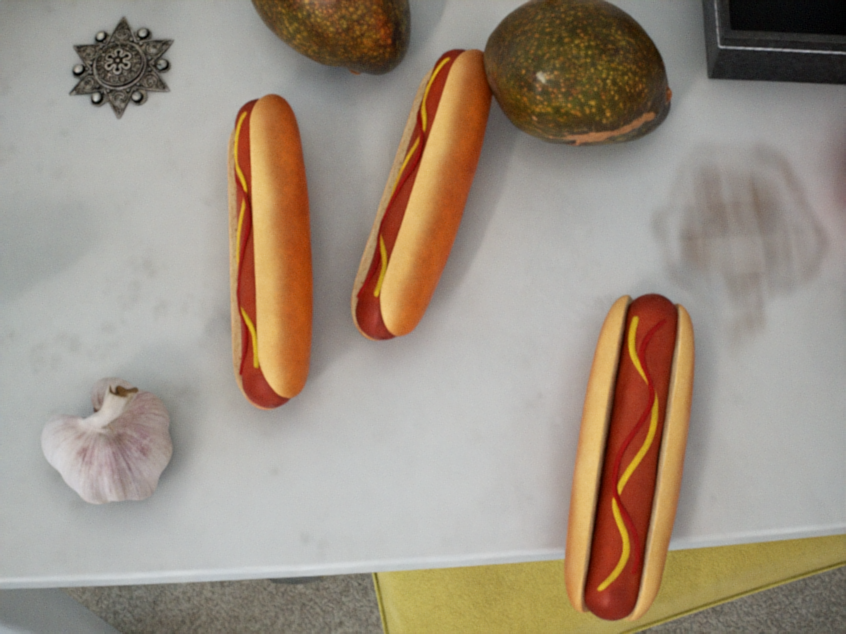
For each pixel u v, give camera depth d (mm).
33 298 677
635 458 615
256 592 1361
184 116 708
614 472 614
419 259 635
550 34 631
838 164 696
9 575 632
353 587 1362
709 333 667
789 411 654
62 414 619
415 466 648
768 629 1342
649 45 652
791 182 693
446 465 648
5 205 693
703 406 655
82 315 673
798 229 684
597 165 697
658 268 678
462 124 656
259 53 719
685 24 723
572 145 672
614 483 612
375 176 696
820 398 656
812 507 638
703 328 668
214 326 671
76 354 667
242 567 633
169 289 677
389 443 651
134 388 594
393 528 638
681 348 632
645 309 639
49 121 708
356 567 635
